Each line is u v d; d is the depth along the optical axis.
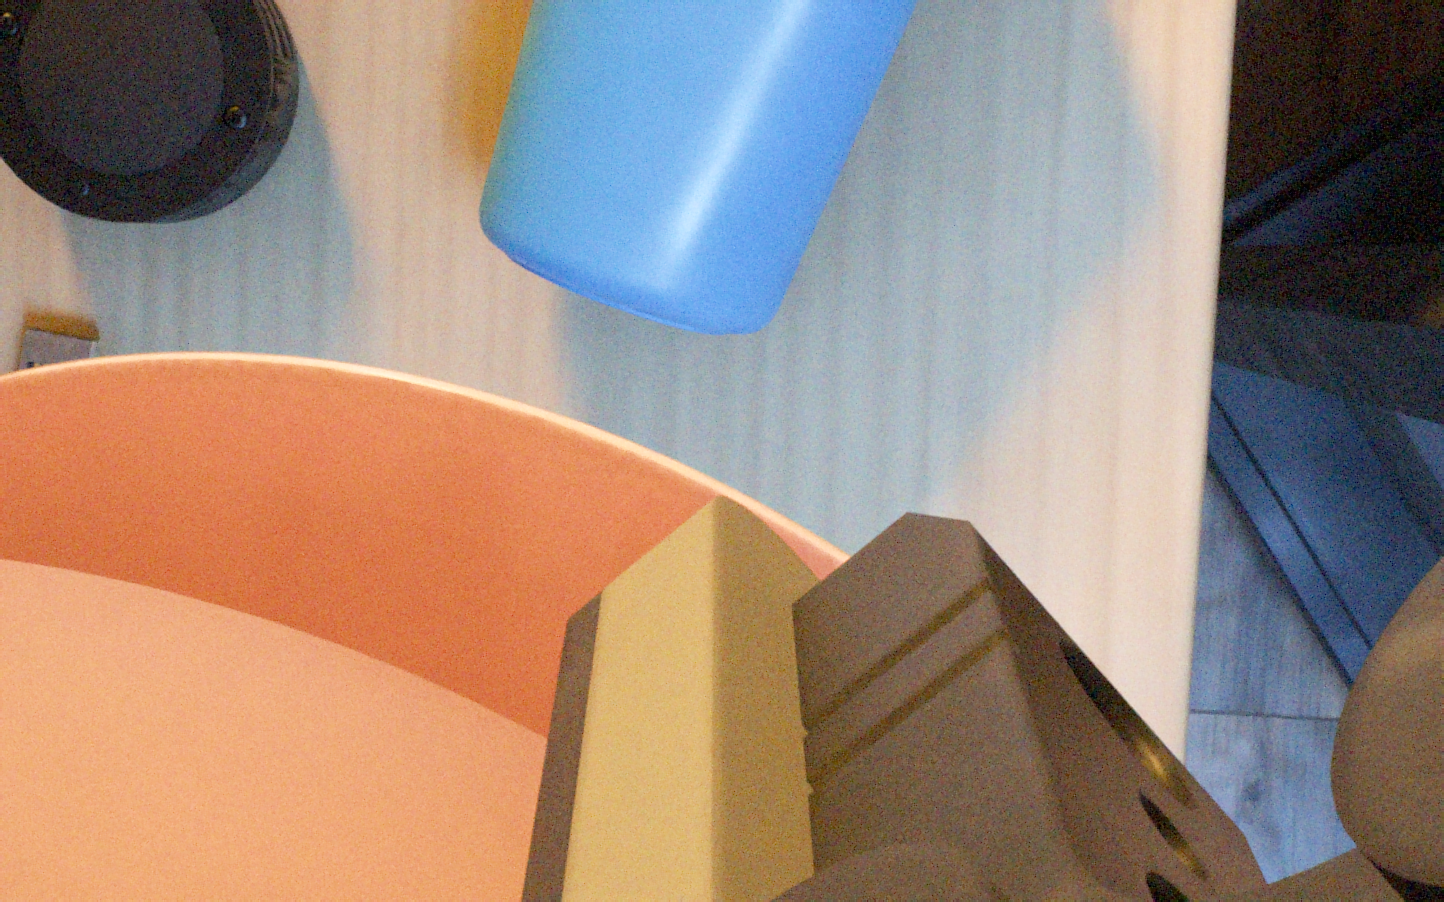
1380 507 1.051
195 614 0.091
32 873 0.071
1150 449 0.423
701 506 0.116
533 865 0.067
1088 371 0.422
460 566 0.121
